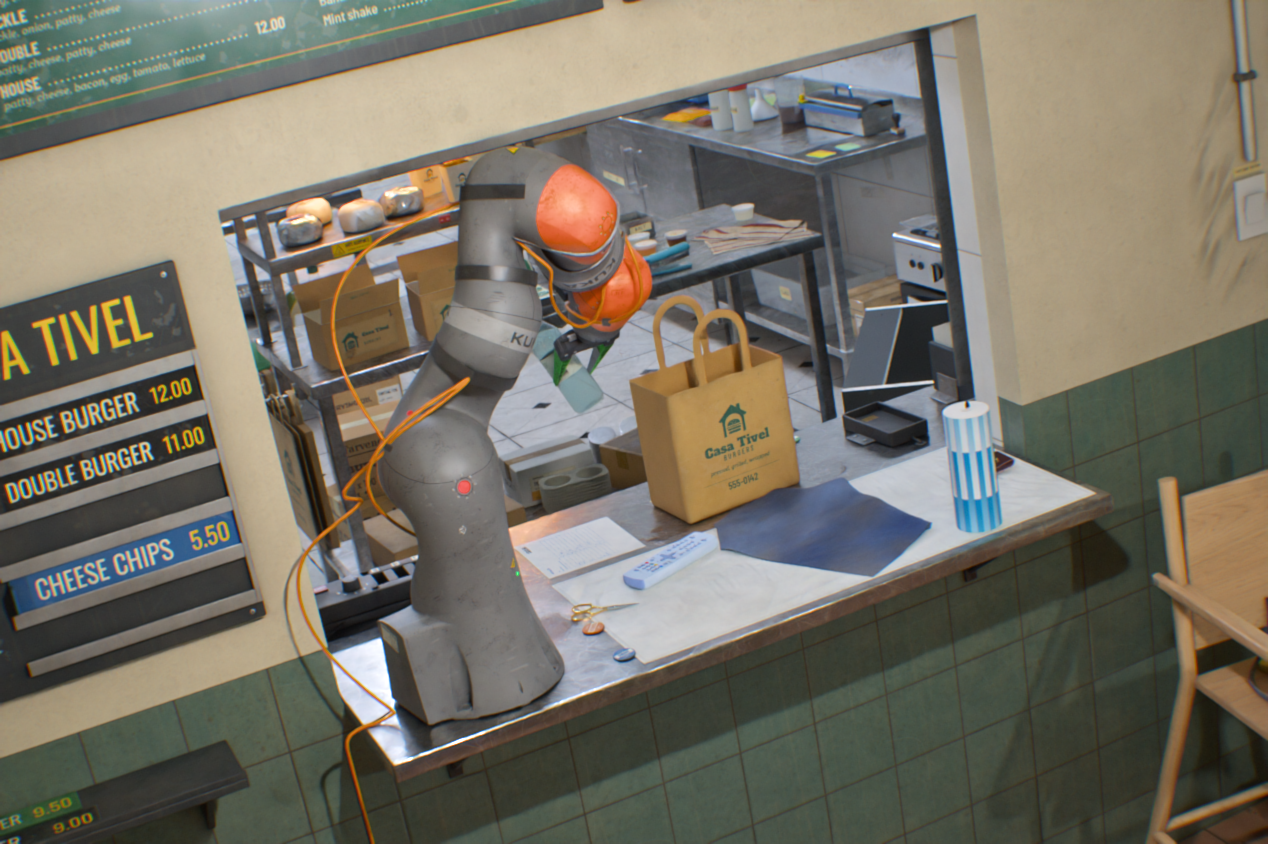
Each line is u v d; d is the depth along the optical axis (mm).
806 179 7142
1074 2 3151
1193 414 3486
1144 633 3573
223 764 2777
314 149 2688
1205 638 3280
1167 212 3343
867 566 3032
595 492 5288
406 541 5140
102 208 2586
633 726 3150
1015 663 3457
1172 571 3223
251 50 2585
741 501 3453
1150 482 3483
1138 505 3485
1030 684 3485
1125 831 3689
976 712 3448
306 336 5170
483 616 2774
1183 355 3440
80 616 2698
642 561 3216
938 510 3190
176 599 2752
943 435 3599
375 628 3237
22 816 2717
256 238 5057
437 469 2674
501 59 2768
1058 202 3238
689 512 3405
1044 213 3232
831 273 6205
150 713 2798
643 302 3085
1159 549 3534
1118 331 3363
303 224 4857
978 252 3296
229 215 2841
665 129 7004
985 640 3413
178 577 2734
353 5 2628
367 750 2960
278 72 2609
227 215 2840
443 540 2705
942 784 3458
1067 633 3491
